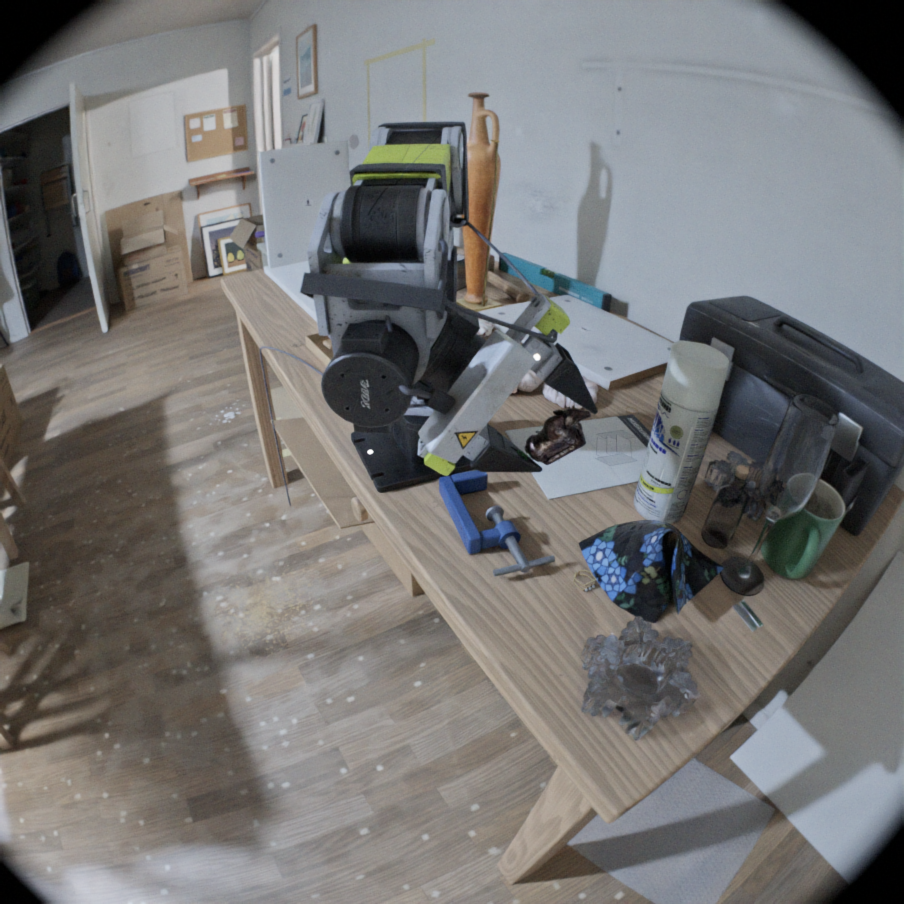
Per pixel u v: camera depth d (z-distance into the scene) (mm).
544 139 1132
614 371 848
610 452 687
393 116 1708
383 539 1505
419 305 308
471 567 532
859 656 719
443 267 308
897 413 455
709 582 501
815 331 596
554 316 379
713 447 703
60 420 2281
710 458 681
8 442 2003
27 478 1879
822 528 441
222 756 1034
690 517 585
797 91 530
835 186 567
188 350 2873
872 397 483
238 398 2369
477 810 960
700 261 901
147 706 1116
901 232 490
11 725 966
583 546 539
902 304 541
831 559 513
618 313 1161
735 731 1050
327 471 1373
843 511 444
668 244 955
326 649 1308
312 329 1039
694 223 874
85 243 2836
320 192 1340
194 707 1134
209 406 2318
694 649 437
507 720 1145
